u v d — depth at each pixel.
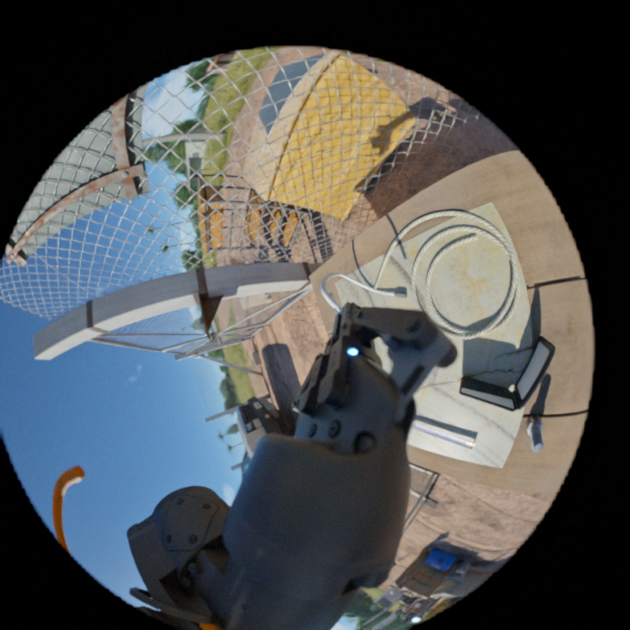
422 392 0.232
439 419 0.202
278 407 4.157
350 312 0.118
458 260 0.124
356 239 0.265
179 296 0.588
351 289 0.325
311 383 0.096
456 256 0.124
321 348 1.621
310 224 1.155
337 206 0.716
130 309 0.470
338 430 0.052
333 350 0.087
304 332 1.831
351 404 0.054
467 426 0.149
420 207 0.134
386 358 0.295
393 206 0.549
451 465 0.169
